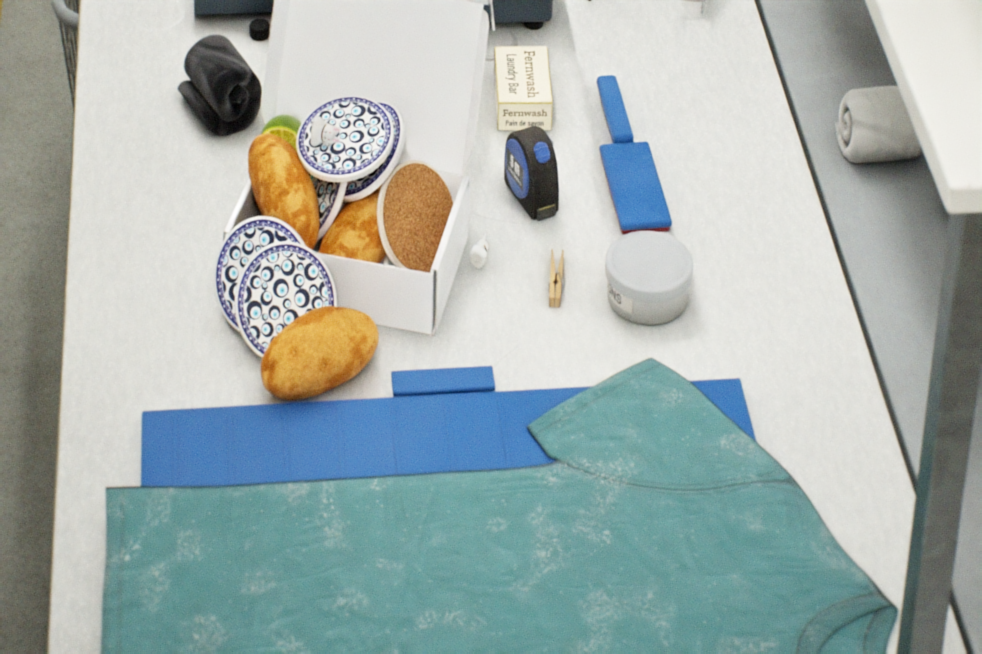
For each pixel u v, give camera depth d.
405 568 2.212
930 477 1.913
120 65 2.833
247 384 2.424
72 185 2.661
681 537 2.250
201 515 2.256
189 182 2.669
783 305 2.537
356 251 2.504
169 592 2.180
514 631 2.158
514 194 2.661
